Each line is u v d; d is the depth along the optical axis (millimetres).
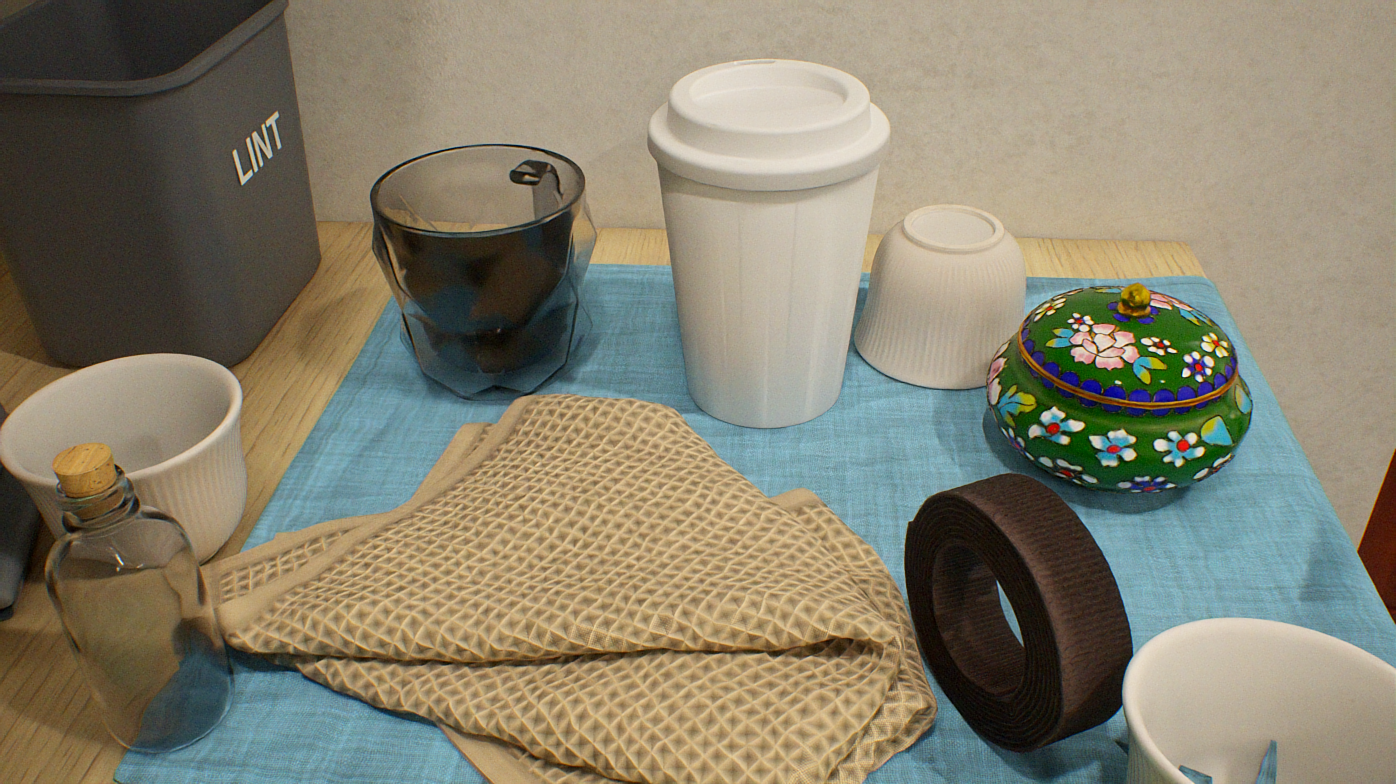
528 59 636
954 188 656
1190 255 645
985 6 602
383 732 387
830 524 452
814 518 455
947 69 621
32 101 486
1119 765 373
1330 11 590
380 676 394
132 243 521
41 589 446
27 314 611
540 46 631
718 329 493
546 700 372
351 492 488
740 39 621
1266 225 653
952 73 622
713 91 492
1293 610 424
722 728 352
